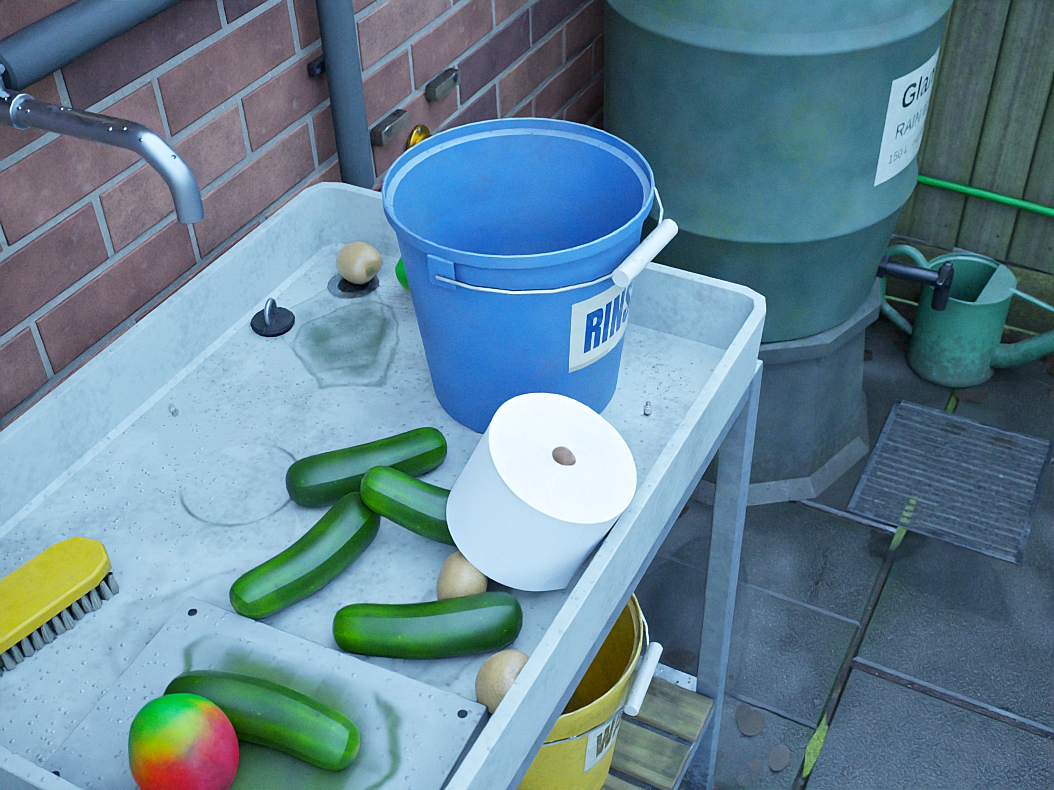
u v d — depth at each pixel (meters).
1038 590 2.038
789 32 1.653
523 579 0.970
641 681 1.327
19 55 1.003
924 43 1.743
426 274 1.055
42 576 0.996
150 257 1.282
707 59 1.703
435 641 0.940
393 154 1.652
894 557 2.097
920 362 2.456
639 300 1.265
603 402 1.178
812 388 2.105
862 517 2.177
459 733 0.888
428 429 1.119
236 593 0.973
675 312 1.252
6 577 0.997
